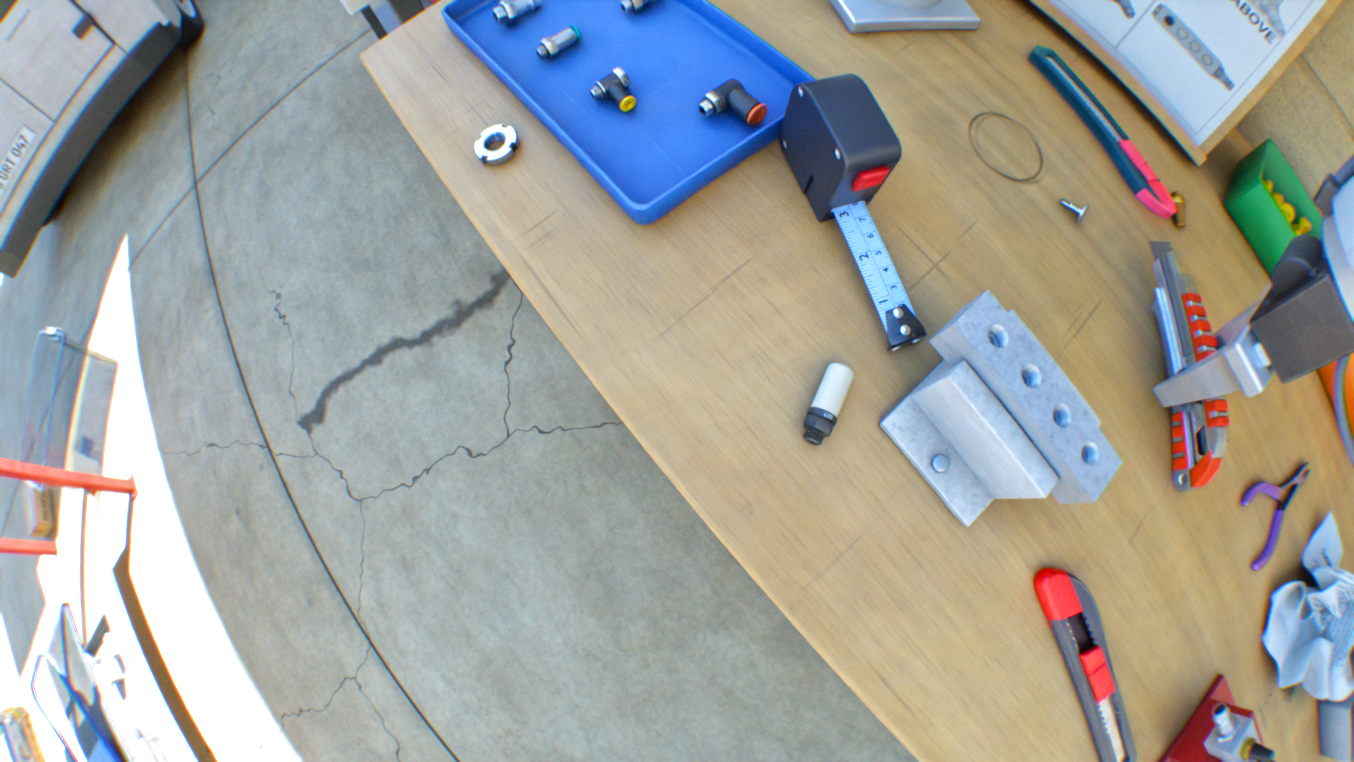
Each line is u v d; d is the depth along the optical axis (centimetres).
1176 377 20.9
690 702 97.9
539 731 96.2
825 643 21.5
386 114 137.1
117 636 74.2
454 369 116.3
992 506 22.8
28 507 92.8
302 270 124.3
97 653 73.4
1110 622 20.9
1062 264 25.9
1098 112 28.0
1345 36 12.0
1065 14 29.0
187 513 107.2
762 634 101.4
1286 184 24.3
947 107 28.6
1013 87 29.2
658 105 28.3
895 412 23.4
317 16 156.1
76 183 150.3
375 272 123.2
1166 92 26.9
